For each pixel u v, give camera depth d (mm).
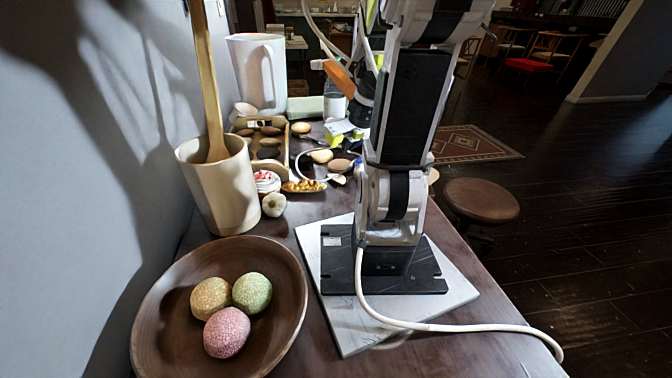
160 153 405
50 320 206
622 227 1588
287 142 639
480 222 1101
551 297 1204
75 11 261
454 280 350
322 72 495
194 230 434
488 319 321
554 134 2692
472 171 2082
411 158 264
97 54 286
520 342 299
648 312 1152
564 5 4460
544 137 2628
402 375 271
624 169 2145
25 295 190
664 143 2559
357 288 296
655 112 3291
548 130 2773
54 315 210
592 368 972
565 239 1500
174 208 435
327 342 296
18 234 189
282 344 266
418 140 251
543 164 2190
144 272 336
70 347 222
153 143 387
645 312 1152
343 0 4961
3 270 177
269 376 269
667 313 1150
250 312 286
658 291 1238
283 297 317
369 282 336
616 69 3285
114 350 271
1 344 172
